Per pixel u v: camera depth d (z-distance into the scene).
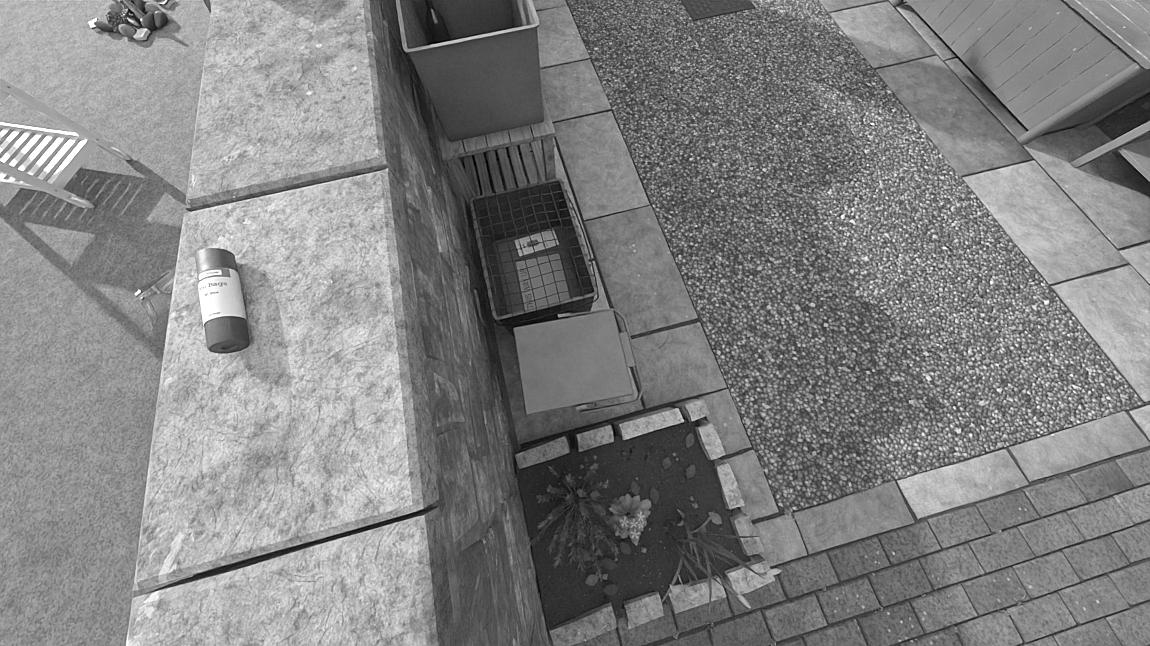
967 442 1.369
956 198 1.747
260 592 0.467
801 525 1.286
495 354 1.522
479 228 1.393
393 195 0.710
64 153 1.801
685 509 1.231
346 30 0.851
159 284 1.674
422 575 0.471
